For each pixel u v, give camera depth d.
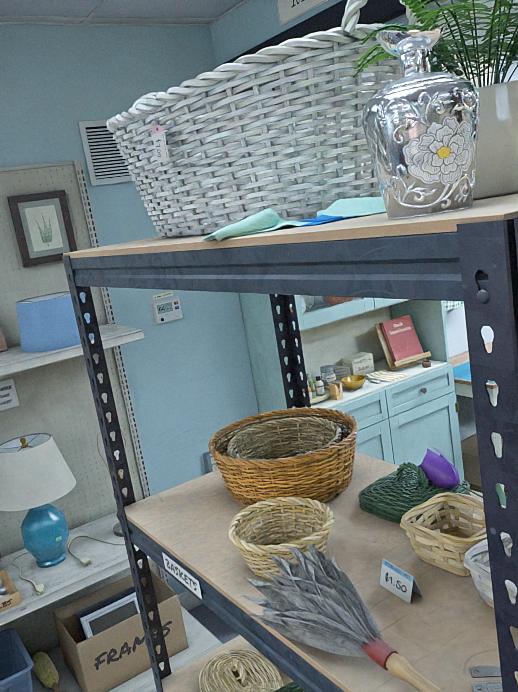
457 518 0.989
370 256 0.529
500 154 0.628
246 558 0.958
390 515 1.060
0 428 2.650
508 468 0.464
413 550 0.944
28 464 2.401
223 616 0.971
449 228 0.458
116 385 2.898
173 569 1.097
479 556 0.843
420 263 0.492
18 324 2.651
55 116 2.709
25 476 2.395
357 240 0.537
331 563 0.833
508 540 0.869
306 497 1.147
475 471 3.836
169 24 2.916
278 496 1.145
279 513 1.052
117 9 2.629
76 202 2.733
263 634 0.872
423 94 0.502
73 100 2.743
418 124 0.509
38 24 2.635
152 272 0.890
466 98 0.510
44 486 2.415
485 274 0.446
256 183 0.816
